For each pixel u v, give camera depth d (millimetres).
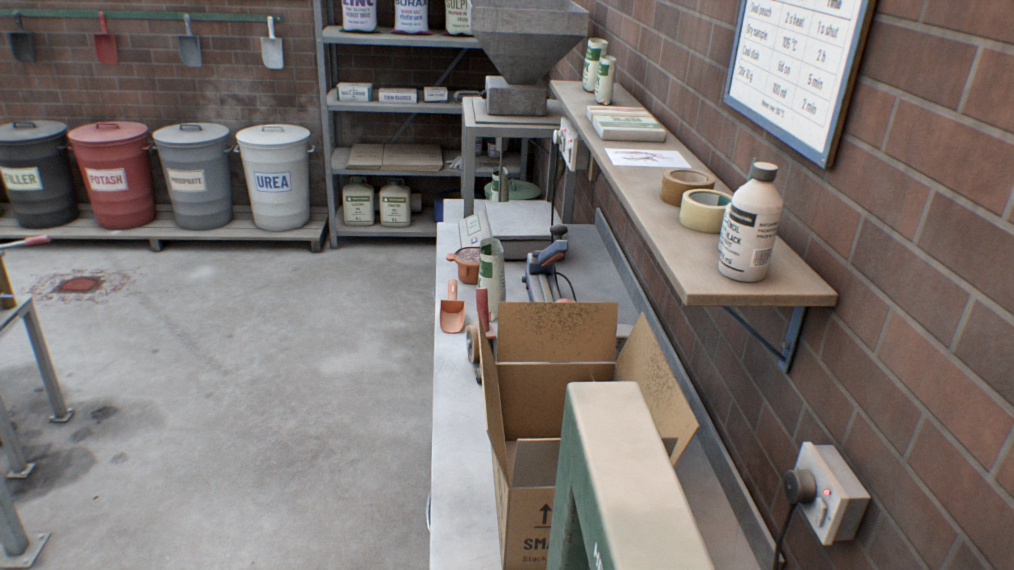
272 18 3993
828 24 1044
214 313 3551
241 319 3513
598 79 2026
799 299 1030
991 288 745
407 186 4622
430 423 2870
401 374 3165
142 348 3237
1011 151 717
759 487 1302
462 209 3067
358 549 2279
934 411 833
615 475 682
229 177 4207
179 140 3891
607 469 689
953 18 800
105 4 3938
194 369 3114
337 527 2356
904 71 890
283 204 4143
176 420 2799
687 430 1117
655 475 684
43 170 3944
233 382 3044
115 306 3560
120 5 3948
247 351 3263
